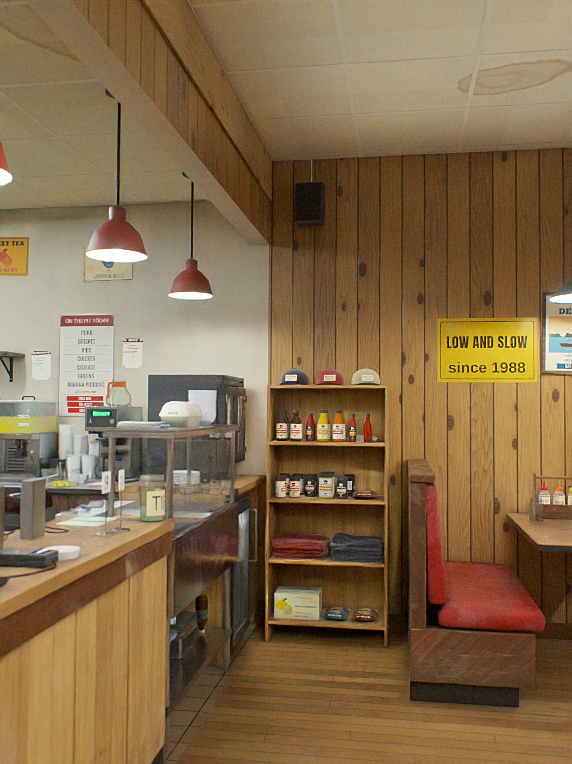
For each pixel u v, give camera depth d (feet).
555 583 14.941
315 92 12.683
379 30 10.590
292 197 16.099
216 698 11.721
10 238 17.083
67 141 12.789
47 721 6.281
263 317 16.094
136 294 16.566
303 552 14.731
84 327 16.705
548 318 15.136
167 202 16.504
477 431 15.297
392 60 11.497
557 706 11.501
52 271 16.901
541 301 15.201
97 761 7.310
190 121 10.192
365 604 15.479
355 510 15.588
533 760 9.720
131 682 8.205
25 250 17.013
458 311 15.453
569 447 15.003
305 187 15.937
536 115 13.605
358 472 15.610
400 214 15.720
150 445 14.229
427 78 12.113
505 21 10.321
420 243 15.631
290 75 12.041
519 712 11.262
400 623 15.356
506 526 15.132
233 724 10.762
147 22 8.476
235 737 10.337
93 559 7.013
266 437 15.979
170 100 9.316
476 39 10.828
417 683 11.688
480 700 11.530
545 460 15.065
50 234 16.945
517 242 15.322
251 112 13.560
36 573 6.335
